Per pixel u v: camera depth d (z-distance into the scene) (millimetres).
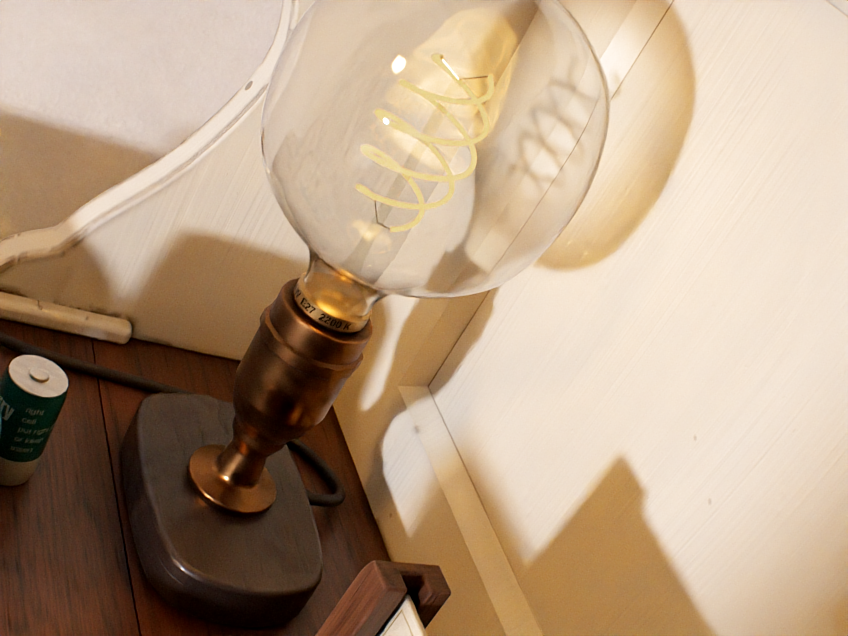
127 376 543
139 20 756
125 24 755
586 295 470
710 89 433
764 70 411
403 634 314
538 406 481
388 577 311
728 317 402
